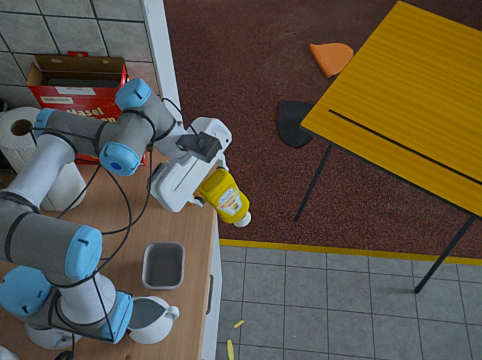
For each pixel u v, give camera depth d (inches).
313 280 79.74
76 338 40.90
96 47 39.61
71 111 42.14
